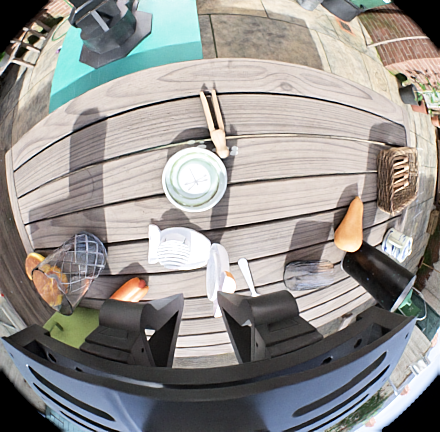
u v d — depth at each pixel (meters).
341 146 0.275
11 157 0.178
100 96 0.201
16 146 0.175
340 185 0.299
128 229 0.279
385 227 0.362
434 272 1.493
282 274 0.345
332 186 0.298
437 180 1.386
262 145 0.262
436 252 1.540
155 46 0.234
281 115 0.249
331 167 0.286
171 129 0.240
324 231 0.326
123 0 0.113
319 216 0.314
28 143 0.187
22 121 0.591
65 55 0.175
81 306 0.327
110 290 0.314
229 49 0.747
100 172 0.243
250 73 0.222
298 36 0.712
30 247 0.257
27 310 0.665
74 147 0.221
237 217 0.294
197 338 0.389
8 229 0.693
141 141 0.239
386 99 0.243
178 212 0.280
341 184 0.299
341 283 0.393
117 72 0.242
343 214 0.321
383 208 0.307
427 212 1.523
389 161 0.250
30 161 0.203
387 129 0.270
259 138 0.258
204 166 0.255
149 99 0.220
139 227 0.280
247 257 0.320
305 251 0.336
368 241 0.362
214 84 0.224
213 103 0.226
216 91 0.230
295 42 0.735
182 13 0.203
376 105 0.249
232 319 0.095
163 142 0.245
